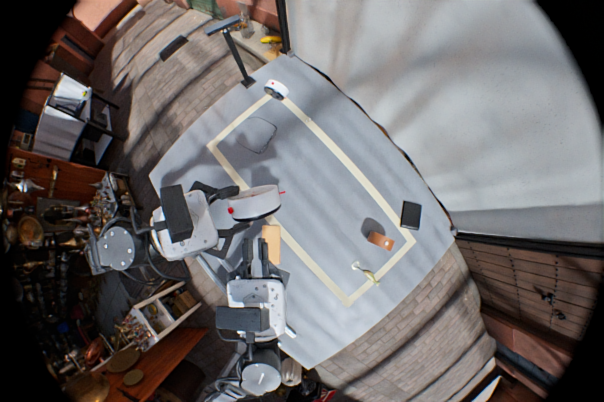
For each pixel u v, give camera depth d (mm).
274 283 268
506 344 874
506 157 261
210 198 288
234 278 297
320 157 680
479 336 1326
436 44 236
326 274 660
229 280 291
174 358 835
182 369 1198
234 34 1070
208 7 1383
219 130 690
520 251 617
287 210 672
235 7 1008
